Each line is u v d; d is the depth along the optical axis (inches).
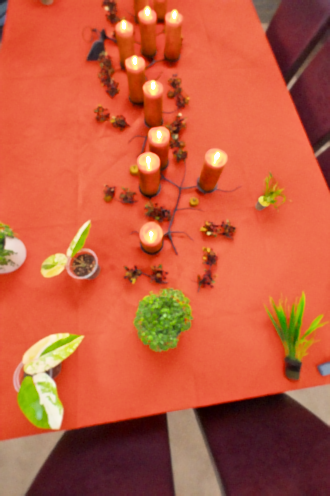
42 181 35.11
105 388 26.44
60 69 43.34
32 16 48.13
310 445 24.82
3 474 46.23
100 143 38.05
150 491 21.09
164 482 21.94
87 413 25.52
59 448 28.54
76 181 35.41
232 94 43.40
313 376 27.95
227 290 30.94
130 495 20.87
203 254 32.48
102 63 41.71
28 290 29.66
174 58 43.42
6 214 33.01
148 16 39.29
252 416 30.90
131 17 49.69
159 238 27.86
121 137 38.68
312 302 30.98
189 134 39.63
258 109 42.43
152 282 30.14
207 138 39.54
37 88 41.44
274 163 38.46
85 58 44.68
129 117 40.24
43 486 23.08
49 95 41.02
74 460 25.79
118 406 25.89
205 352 28.25
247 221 34.57
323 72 40.12
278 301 30.79
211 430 29.62
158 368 27.41
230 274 31.70
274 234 34.08
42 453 47.65
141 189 33.30
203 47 47.55
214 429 29.63
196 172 37.08
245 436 27.30
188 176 36.74
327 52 39.52
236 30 50.01
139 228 33.32
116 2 51.22
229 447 26.12
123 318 29.10
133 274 29.54
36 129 38.35
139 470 23.34
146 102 34.11
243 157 38.56
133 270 30.69
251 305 30.44
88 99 41.17
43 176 35.41
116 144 38.14
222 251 32.77
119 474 23.11
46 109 39.90
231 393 26.86
